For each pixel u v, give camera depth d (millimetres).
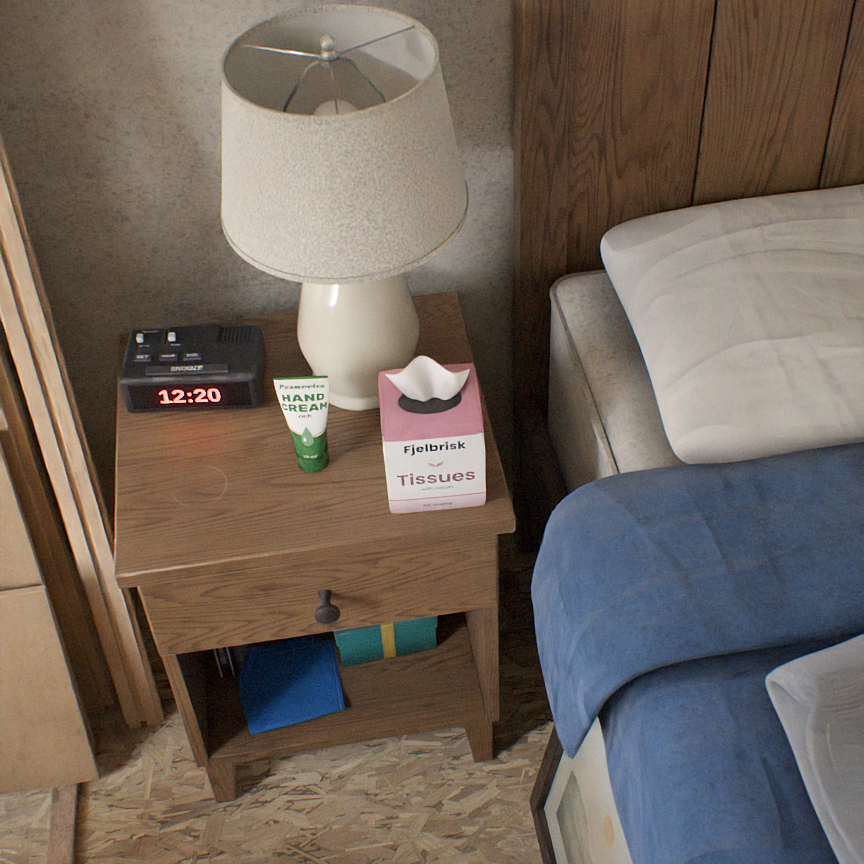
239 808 1952
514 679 2090
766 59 1670
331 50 1371
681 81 1674
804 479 1432
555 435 1935
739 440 1468
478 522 1532
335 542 1519
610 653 1321
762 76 1687
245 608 1600
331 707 1893
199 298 1869
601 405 1646
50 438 1708
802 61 1680
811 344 1507
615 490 1444
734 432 1467
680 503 1415
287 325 1786
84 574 1853
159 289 1847
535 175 1716
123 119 1654
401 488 1513
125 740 2040
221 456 1621
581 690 1351
